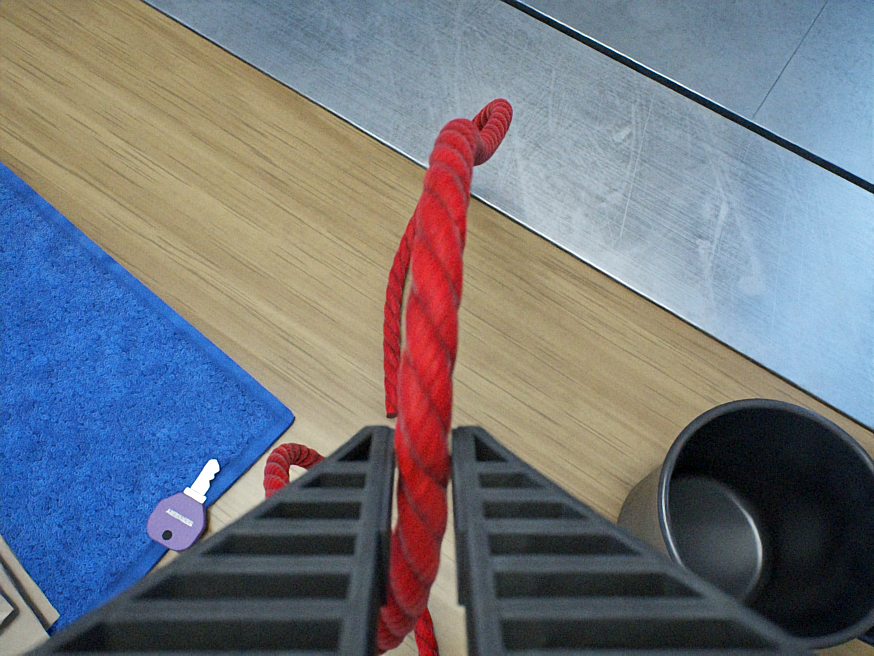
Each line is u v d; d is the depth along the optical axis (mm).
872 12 493
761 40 479
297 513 100
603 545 94
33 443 350
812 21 487
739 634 78
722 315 395
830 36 483
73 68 447
